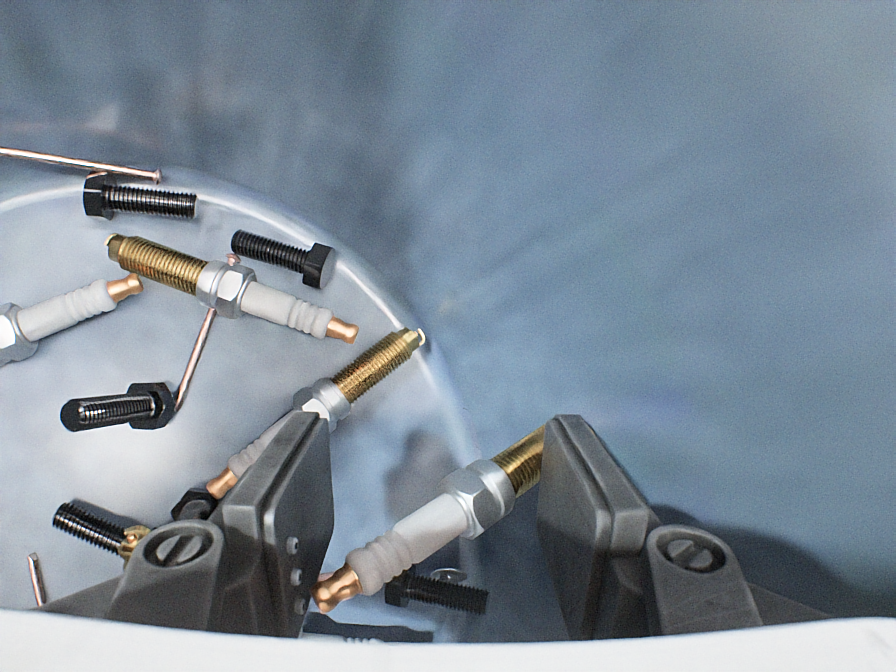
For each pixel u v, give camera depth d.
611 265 0.091
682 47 0.060
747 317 0.074
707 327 0.081
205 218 0.140
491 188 0.100
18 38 0.081
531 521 0.136
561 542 0.087
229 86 0.103
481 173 0.099
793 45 0.051
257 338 0.142
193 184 0.138
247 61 0.095
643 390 0.097
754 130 0.060
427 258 0.132
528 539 0.137
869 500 0.063
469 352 0.144
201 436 0.133
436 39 0.079
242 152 0.125
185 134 0.119
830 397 0.067
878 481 0.062
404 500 0.152
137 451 0.126
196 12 0.084
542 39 0.070
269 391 0.141
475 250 0.117
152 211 0.127
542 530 0.103
